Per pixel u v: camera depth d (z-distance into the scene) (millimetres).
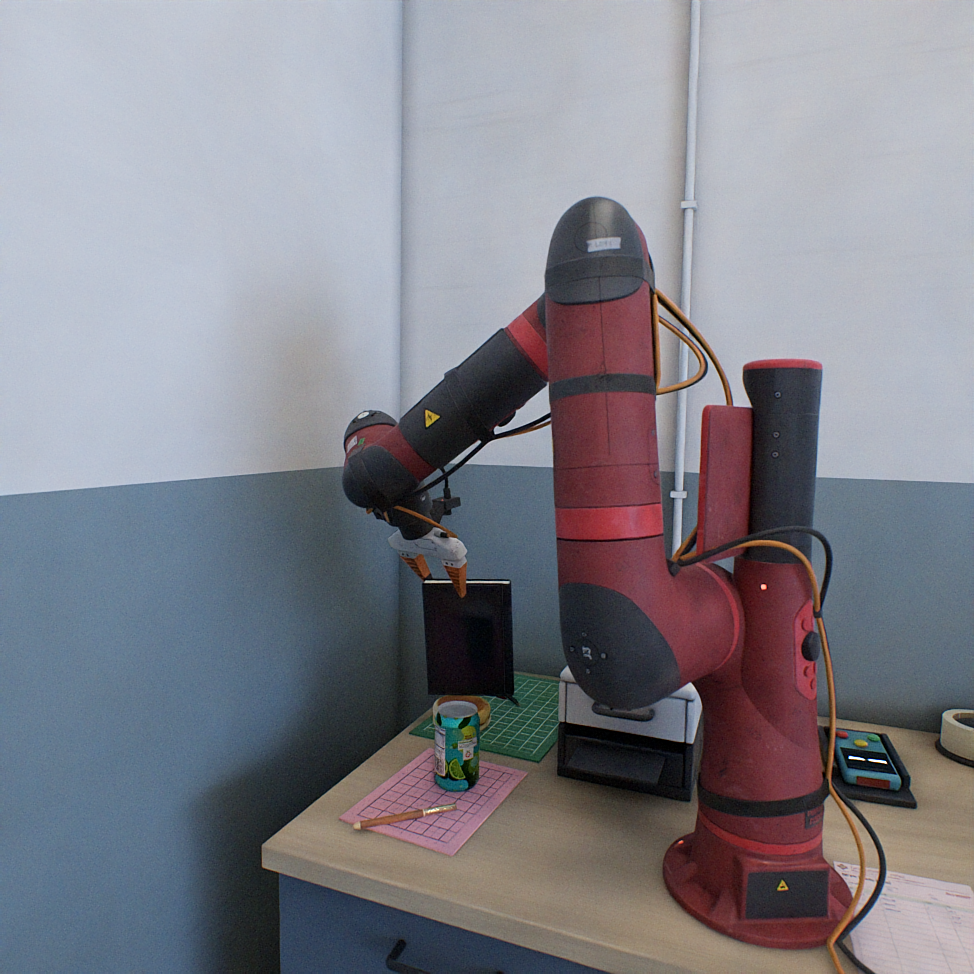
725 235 1342
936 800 1032
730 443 734
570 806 1006
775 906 755
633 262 680
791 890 755
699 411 1384
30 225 806
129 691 965
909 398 1248
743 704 785
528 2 1450
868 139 1242
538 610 1539
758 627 773
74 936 900
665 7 1351
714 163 1340
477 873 851
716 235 1348
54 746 864
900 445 1259
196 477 1062
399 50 1553
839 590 1313
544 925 764
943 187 1205
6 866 813
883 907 795
